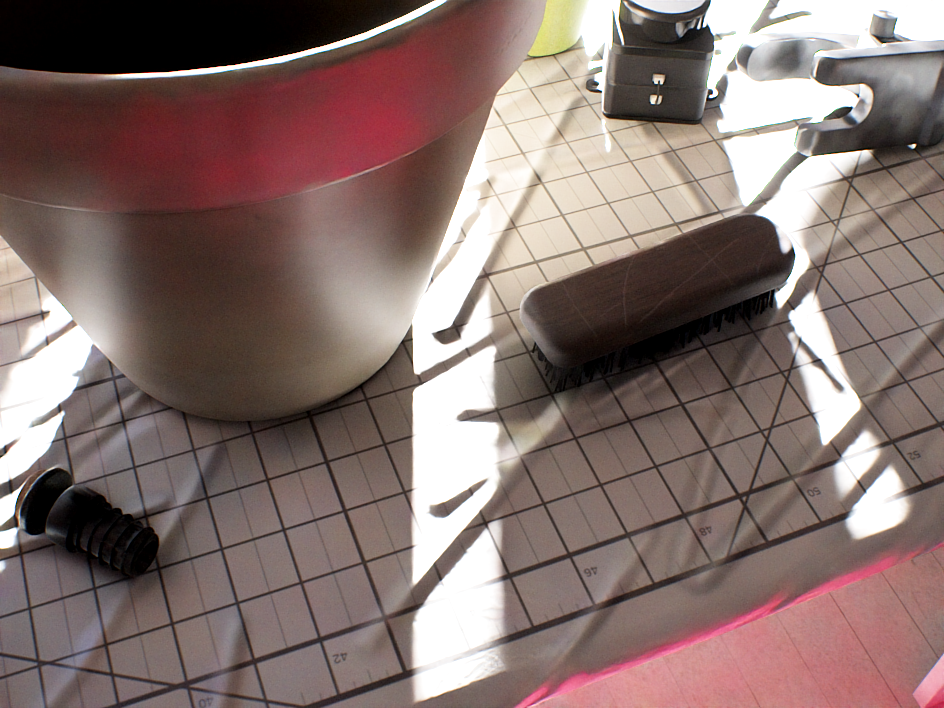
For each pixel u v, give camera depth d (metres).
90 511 0.428
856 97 0.609
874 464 0.471
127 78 0.287
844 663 1.413
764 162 0.594
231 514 0.452
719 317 0.515
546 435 0.479
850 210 0.572
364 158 0.327
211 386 0.444
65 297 0.409
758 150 0.601
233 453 0.472
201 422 0.482
